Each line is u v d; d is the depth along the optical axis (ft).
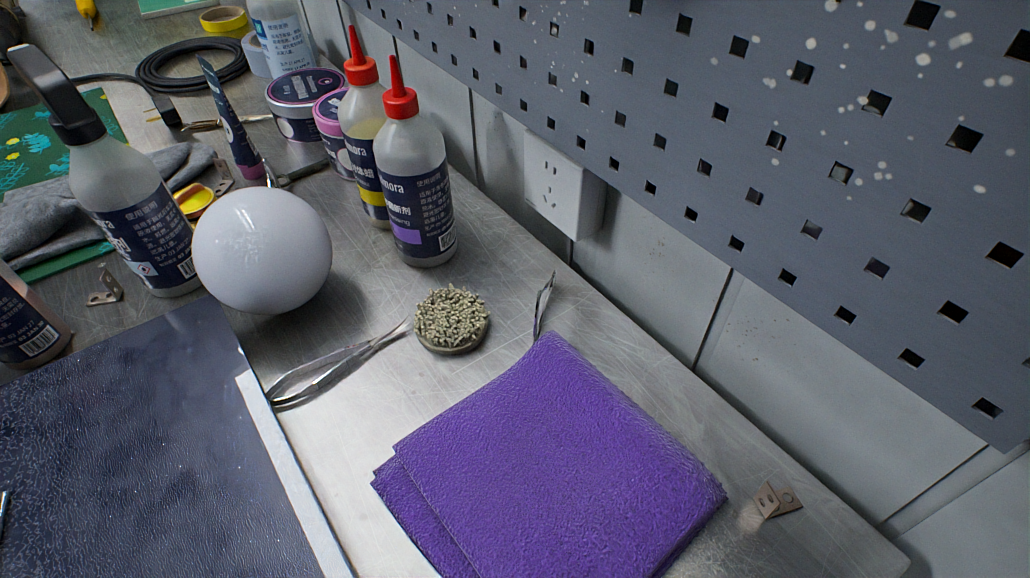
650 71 1.129
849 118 0.849
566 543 1.251
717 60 0.990
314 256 1.659
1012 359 0.818
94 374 1.503
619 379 1.627
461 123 2.281
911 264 0.875
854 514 1.347
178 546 1.178
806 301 1.075
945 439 1.141
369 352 1.717
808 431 1.457
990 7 0.657
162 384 1.471
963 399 0.908
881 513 1.380
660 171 1.239
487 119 2.088
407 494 1.351
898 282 0.906
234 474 1.287
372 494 1.411
